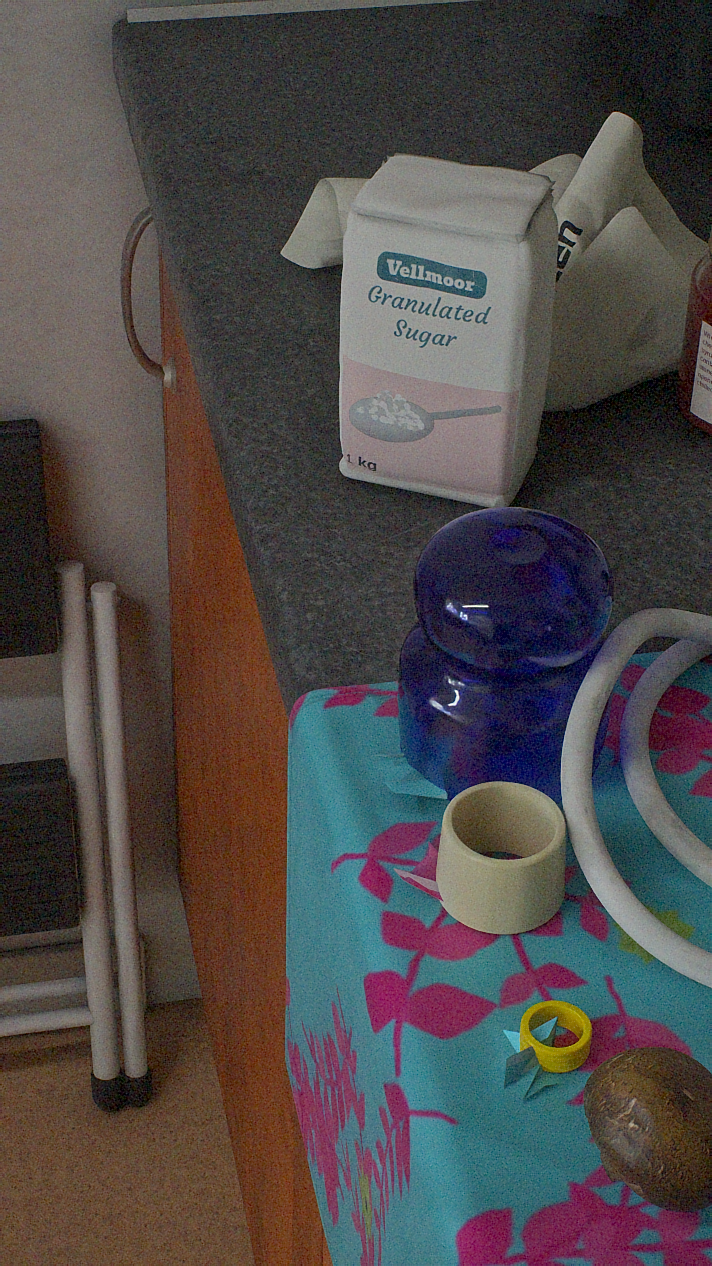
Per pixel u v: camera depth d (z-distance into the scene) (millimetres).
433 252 1035
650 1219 798
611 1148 778
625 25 1411
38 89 1527
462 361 1056
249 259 1280
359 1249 974
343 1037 954
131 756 1896
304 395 1179
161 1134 1970
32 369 1656
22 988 1935
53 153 1557
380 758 972
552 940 896
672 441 1155
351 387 1088
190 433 1536
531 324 1048
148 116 1406
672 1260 785
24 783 1797
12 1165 1942
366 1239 948
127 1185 1929
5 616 1718
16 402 1670
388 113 1414
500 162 1370
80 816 1831
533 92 1440
